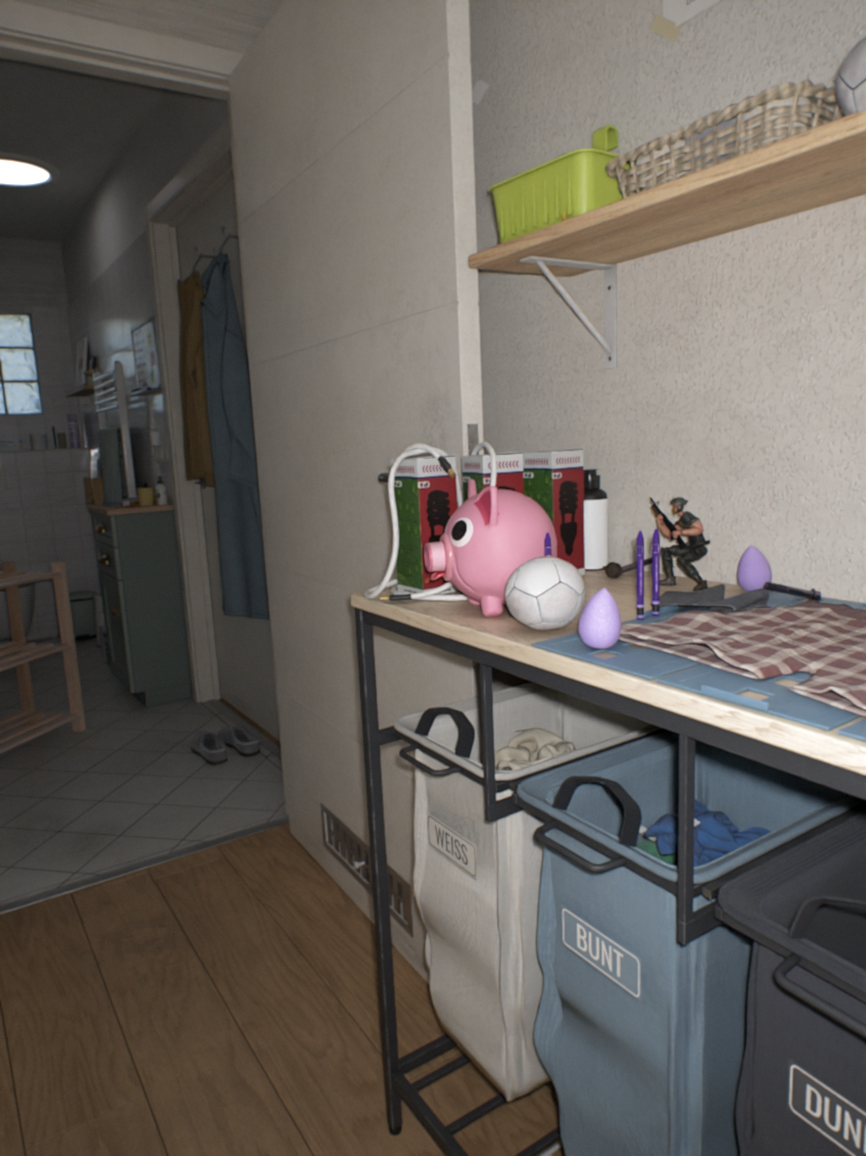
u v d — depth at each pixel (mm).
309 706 2027
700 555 1067
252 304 2009
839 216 918
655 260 1145
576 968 914
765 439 1035
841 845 785
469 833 1078
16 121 3090
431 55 1207
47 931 1890
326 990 1643
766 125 785
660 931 785
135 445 3924
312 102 1573
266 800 2534
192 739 2979
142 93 2897
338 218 1541
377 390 1493
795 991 595
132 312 3636
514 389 1445
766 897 710
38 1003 1643
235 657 3323
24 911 1977
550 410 1372
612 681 720
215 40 1948
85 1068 1464
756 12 969
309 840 2161
